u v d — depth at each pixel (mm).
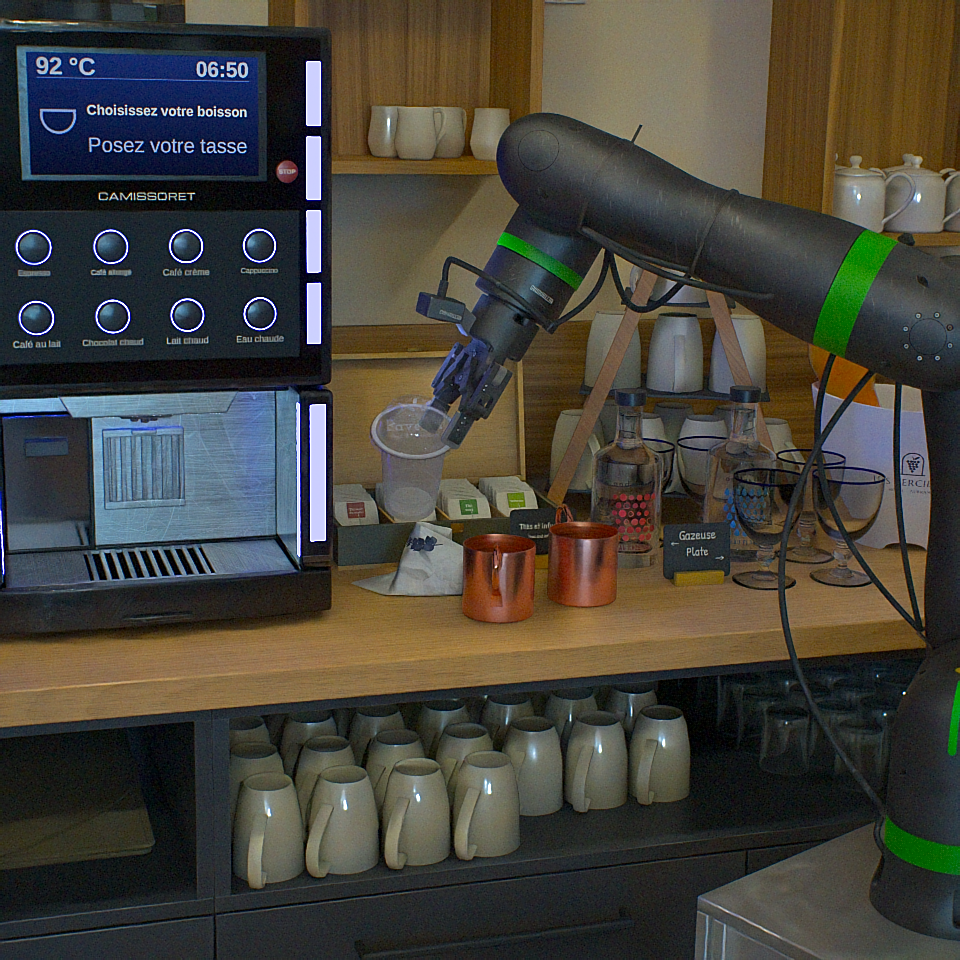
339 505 2273
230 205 1843
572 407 2646
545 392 2627
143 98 1789
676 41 2585
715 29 2600
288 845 1920
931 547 1834
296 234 1869
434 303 1836
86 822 2038
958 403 1770
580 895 2019
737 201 1666
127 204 1810
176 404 1891
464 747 2072
